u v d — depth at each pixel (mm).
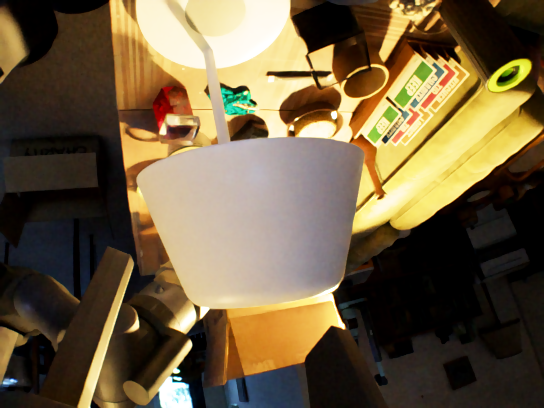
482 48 447
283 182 241
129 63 492
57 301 460
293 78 586
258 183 238
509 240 3246
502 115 726
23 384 5072
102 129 1654
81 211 1792
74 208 1788
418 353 3376
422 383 3245
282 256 249
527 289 3860
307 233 254
